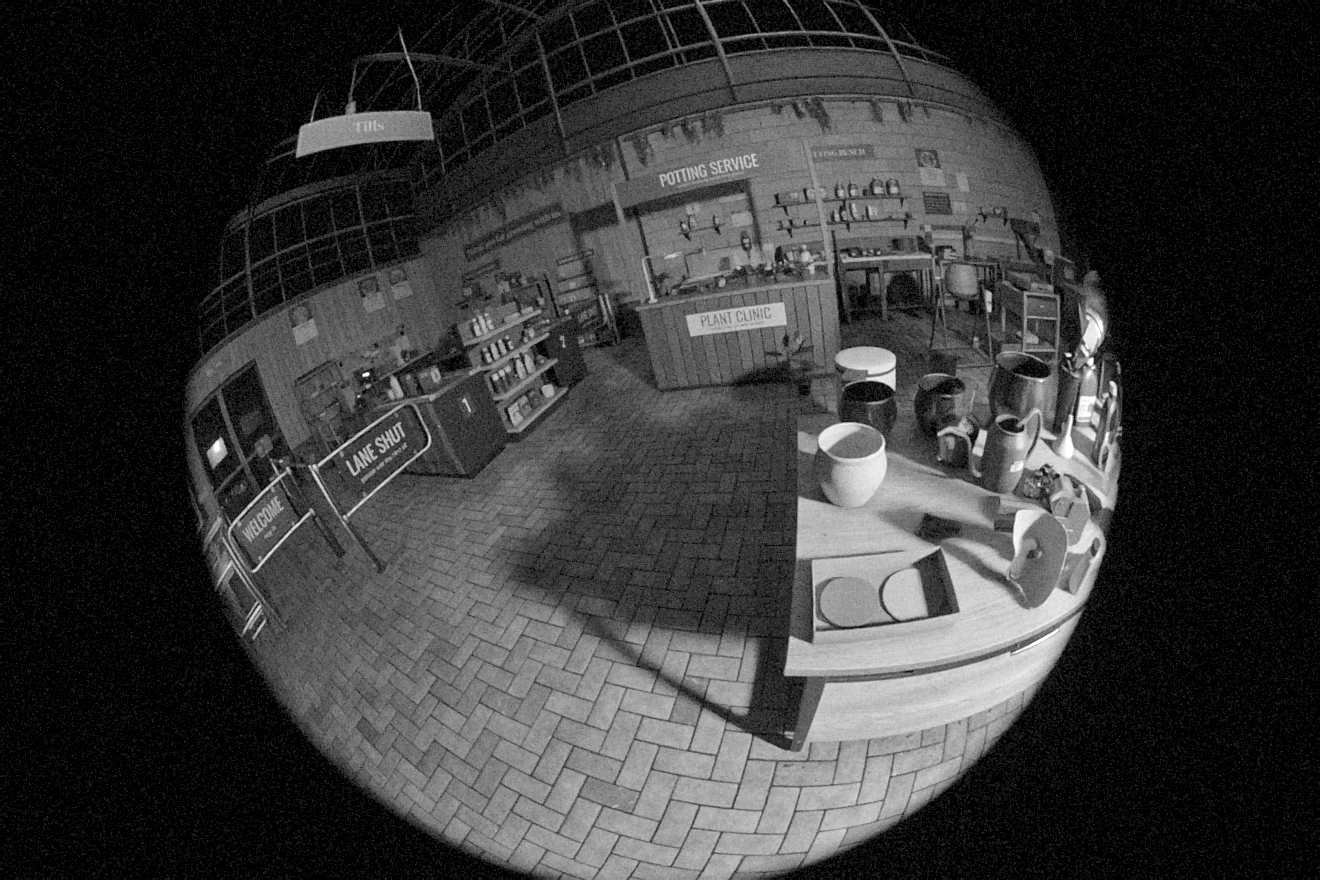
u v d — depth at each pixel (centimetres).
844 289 292.8
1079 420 55.2
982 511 56.0
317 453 444.6
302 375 414.3
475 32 309.9
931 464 74.1
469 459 309.4
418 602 185.2
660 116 451.1
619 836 64.4
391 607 182.5
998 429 56.2
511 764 94.2
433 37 255.5
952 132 294.2
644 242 557.1
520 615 169.2
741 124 418.8
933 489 67.3
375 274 577.4
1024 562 37.2
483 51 381.4
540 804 77.6
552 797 80.8
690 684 120.6
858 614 48.8
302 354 439.7
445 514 272.6
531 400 391.1
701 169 288.8
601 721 111.7
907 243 393.6
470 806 70.9
